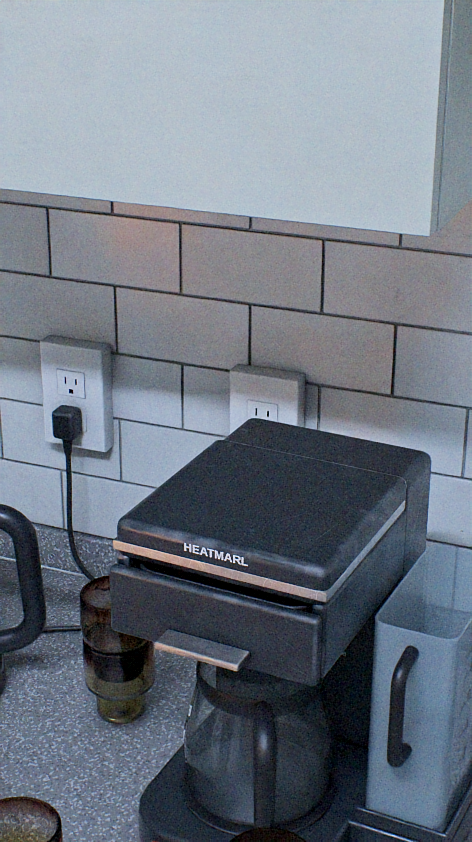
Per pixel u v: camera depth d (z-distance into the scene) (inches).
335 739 48.63
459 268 50.29
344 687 47.34
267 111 37.00
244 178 37.98
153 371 57.03
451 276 50.52
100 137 39.22
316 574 38.24
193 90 37.59
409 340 52.09
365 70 35.55
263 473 43.66
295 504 41.69
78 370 57.35
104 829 46.57
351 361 53.38
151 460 58.75
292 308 53.64
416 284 51.16
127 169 39.27
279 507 41.50
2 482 62.37
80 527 61.60
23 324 58.68
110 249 55.65
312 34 35.74
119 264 55.75
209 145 38.02
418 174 36.04
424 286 51.07
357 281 52.03
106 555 61.23
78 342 57.49
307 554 38.85
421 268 50.85
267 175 37.69
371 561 41.57
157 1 37.03
